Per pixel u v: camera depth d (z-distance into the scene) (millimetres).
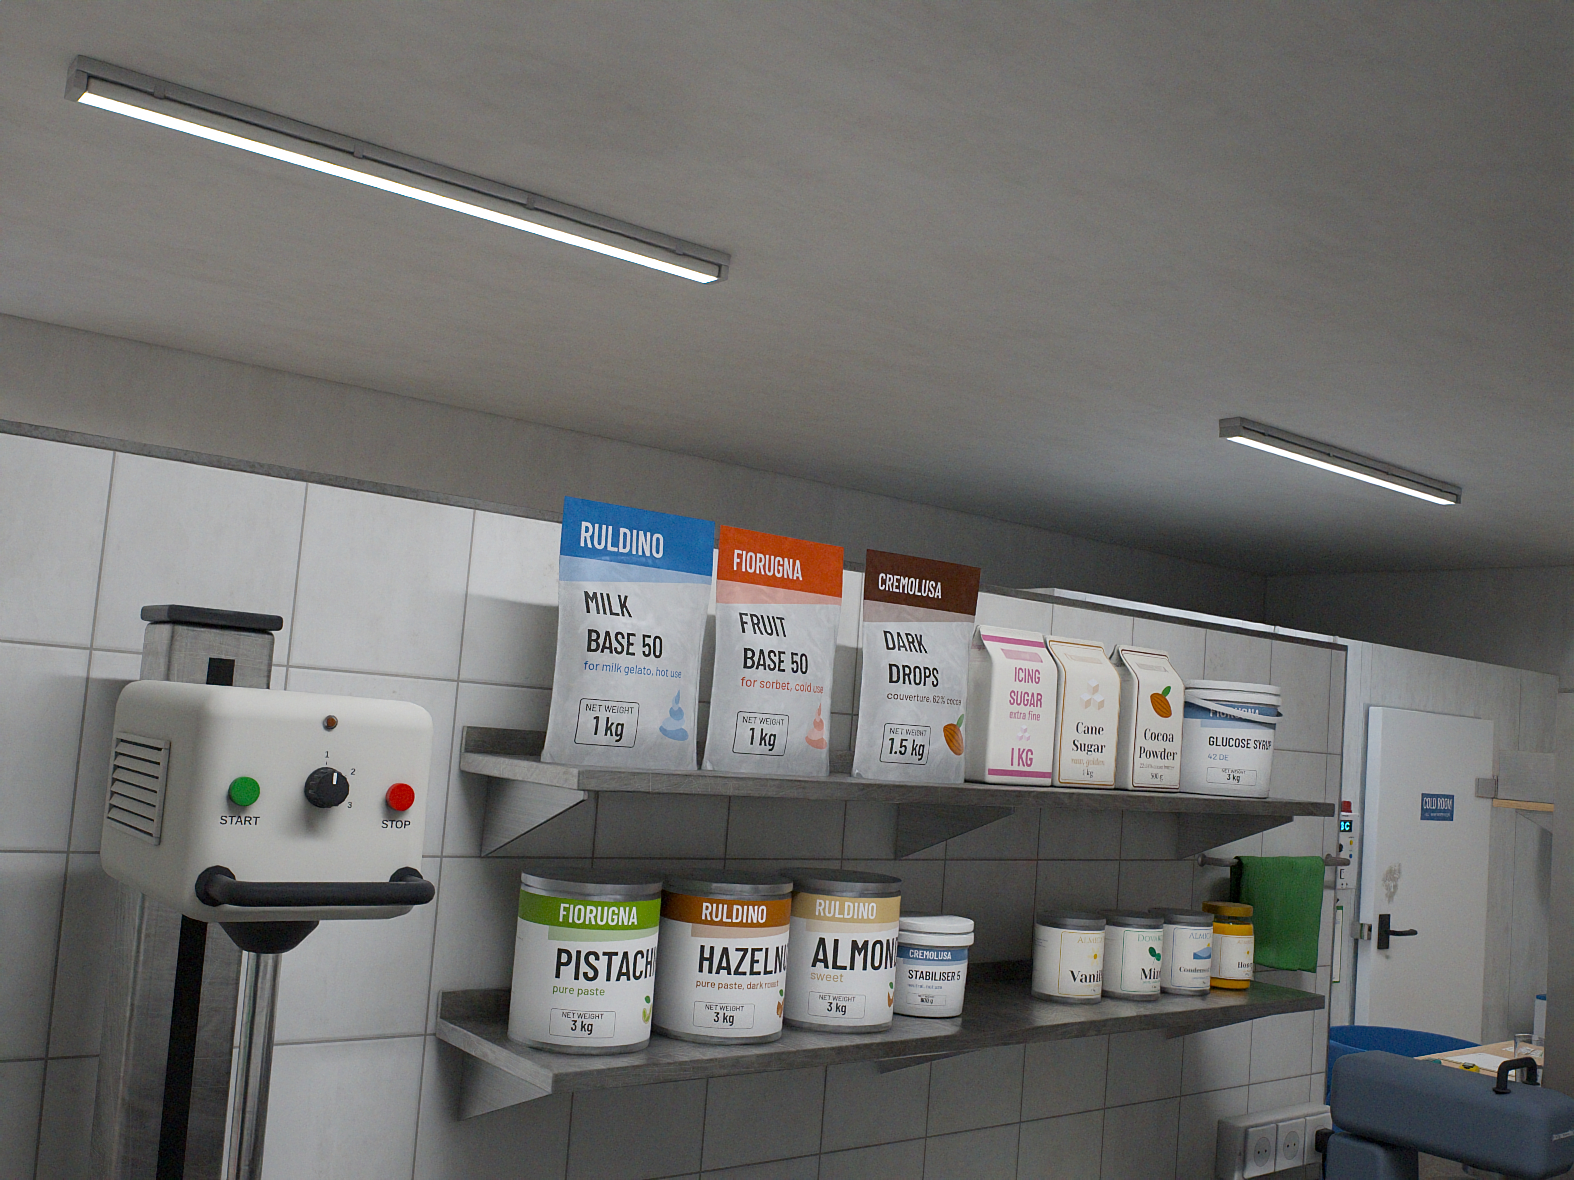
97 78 2711
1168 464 5798
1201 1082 2533
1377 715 6356
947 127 2738
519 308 4237
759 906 1667
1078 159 2838
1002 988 2153
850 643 2065
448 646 1690
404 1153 1638
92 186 3424
